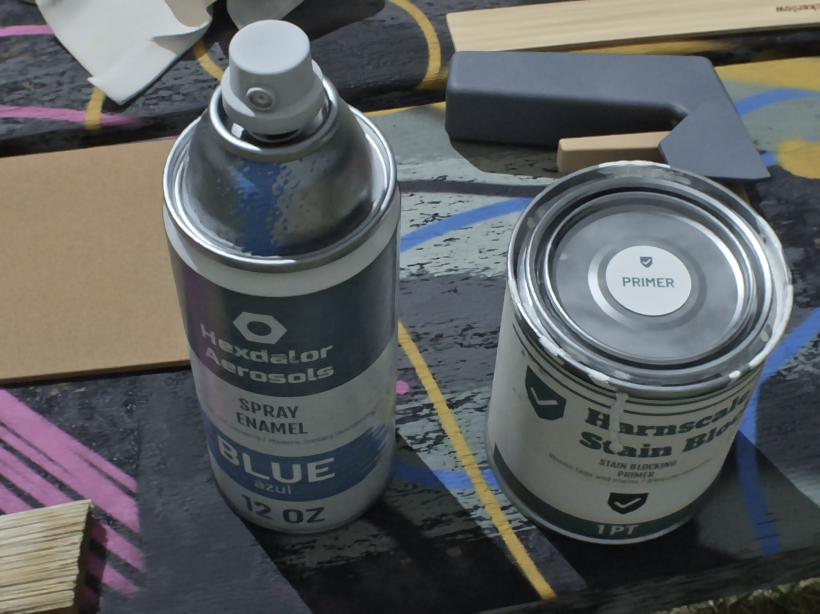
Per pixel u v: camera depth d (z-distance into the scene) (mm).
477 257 524
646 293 397
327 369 373
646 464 405
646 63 547
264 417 390
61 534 435
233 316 352
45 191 537
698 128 517
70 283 509
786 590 1253
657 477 413
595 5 609
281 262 333
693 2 612
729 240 406
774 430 479
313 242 337
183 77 582
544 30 598
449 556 448
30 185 538
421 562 447
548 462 423
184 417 479
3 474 463
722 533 454
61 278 510
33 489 460
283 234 333
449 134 555
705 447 407
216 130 326
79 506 442
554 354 378
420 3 612
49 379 488
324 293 344
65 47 593
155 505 458
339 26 602
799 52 612
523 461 436
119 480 463
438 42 597
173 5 607
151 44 587
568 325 386
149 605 435
